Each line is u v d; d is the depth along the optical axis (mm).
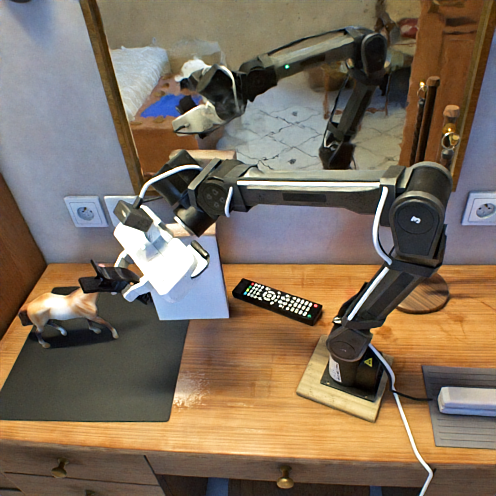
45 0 731
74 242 1094
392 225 526
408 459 704
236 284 1035
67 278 1093
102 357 899
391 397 790
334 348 720
